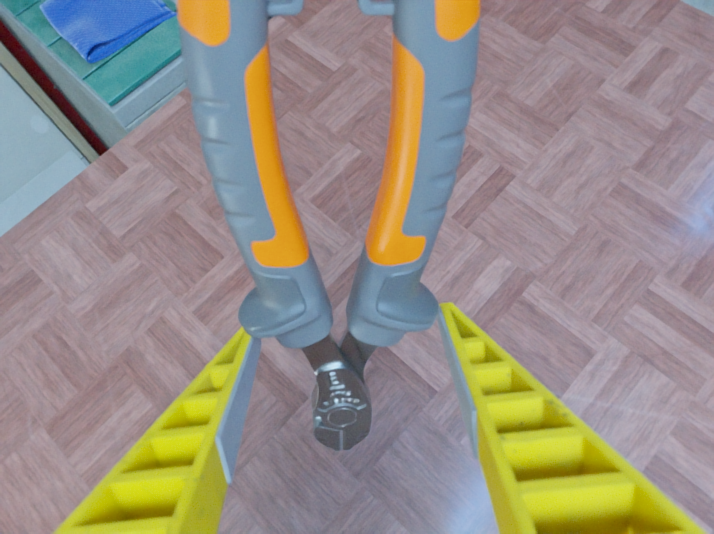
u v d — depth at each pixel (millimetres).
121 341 455
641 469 388
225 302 462
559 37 551
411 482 395
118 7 698
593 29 552
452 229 474
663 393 407
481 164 498
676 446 392
